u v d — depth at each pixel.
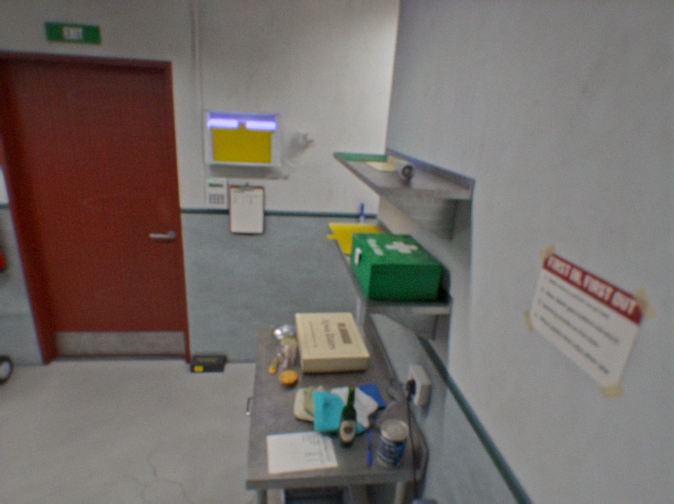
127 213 2.724
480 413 0.918
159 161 2.633
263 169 2.623
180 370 2.977
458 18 1.065
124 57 2.309
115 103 2.484
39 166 2.556
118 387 2.755
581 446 0.613
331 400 1.396
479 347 0.930
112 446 2.279
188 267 2.792
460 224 1.038
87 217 2.701
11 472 2.072
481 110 0.938
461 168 1.037
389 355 1.654
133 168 2.629
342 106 2.546
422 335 1.192
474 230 0.964
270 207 2.715
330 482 1.208
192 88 2.409
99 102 2.471
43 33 2.220
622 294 0.544
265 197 2.688
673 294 0.474
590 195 0.606
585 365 0.608
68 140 2.524
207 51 2.350
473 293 0.963
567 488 0.640
